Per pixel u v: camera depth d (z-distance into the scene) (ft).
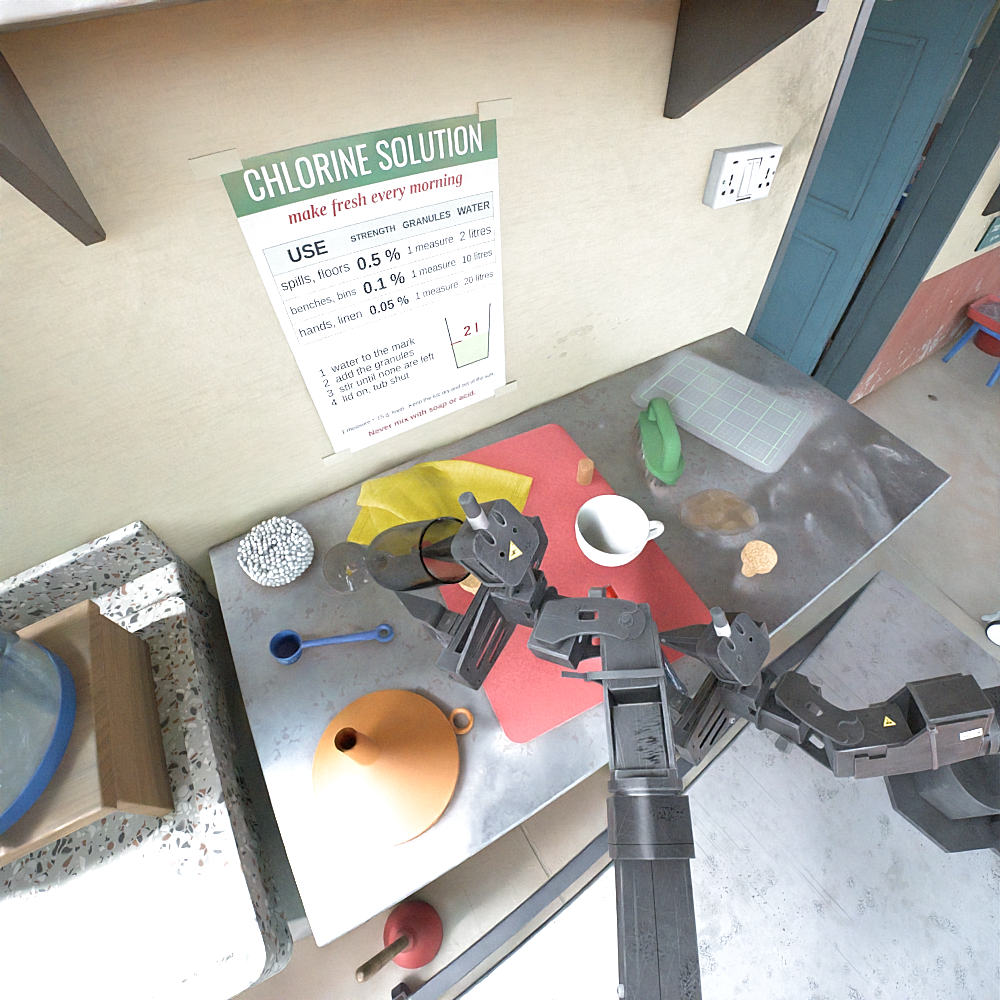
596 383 2.977
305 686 1.825
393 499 2.254
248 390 1.841
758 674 1.200
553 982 1.495
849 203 5.095
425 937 2.927
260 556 2.059
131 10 0.771
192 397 1.733
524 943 1.587
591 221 2.147
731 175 2.271
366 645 1.932
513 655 1.882
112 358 1.486
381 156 1.507
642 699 1.031
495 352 2.386
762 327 6.969
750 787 1.882
